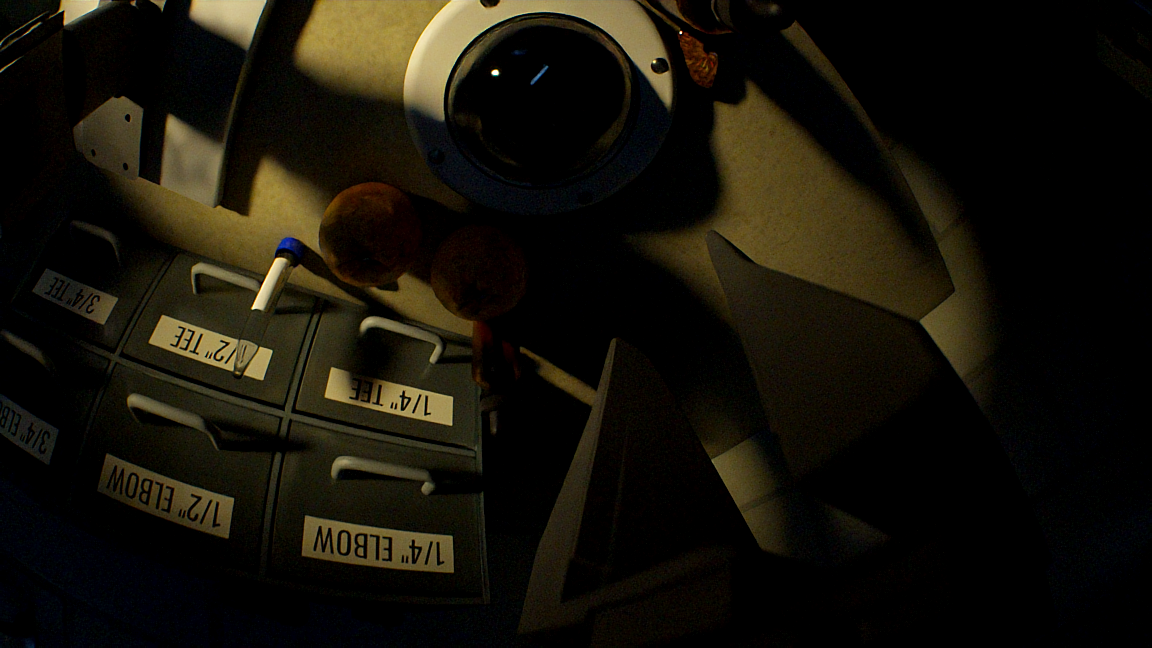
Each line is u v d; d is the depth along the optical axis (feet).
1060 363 0.948
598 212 0.952
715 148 0.848
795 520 1.899
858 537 1.578
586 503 0.271
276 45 0.492
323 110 0.628
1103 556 0.499
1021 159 1.160
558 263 1.059
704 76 0.675
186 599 0.730
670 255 1.092
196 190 0.613
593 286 1.143
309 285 0.960
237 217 0.745
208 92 0.471
